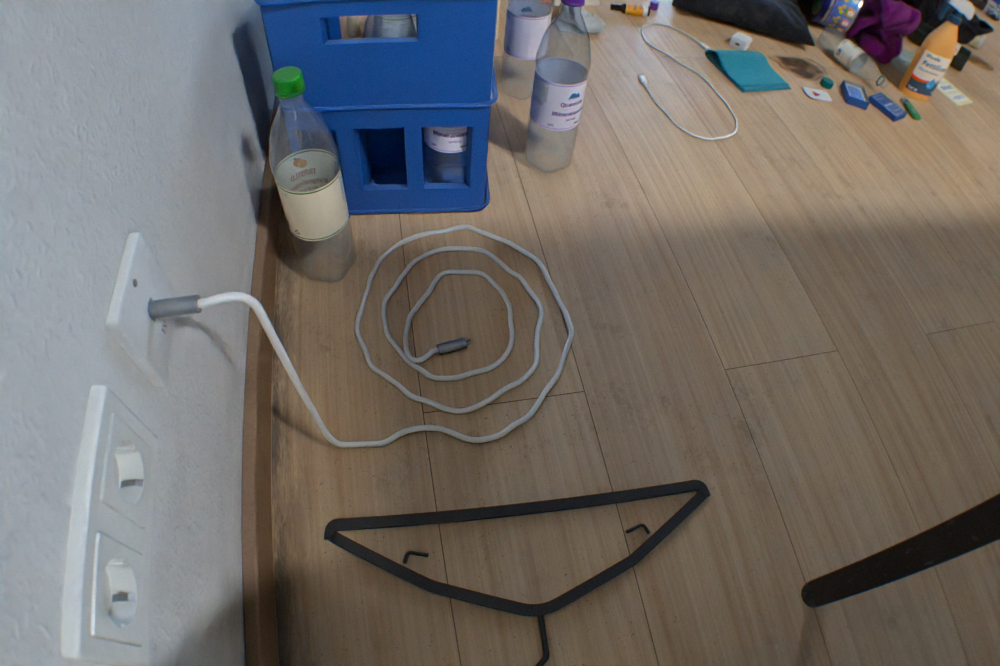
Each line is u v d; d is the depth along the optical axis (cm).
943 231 92.4
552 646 52.7
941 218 94.6
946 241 90.9
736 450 65.8
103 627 23.7
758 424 67.9
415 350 71.3
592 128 99.1
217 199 56.8
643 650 52.7
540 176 90.7
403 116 69.9
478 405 66.8
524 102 102.4
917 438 67.5
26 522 20.8
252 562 49.9
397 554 57.2
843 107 113.2
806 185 95.3
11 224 22.2
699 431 67.1
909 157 105.2
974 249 90.6
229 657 41.6
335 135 82.2
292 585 54.4
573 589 55.6
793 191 93.9
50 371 24.8
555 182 90.1
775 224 88.6
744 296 79.4
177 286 44.0
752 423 68.0
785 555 58.6
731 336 75.3
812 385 71.5
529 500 61.4
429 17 59.0
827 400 70.3
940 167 104.8
